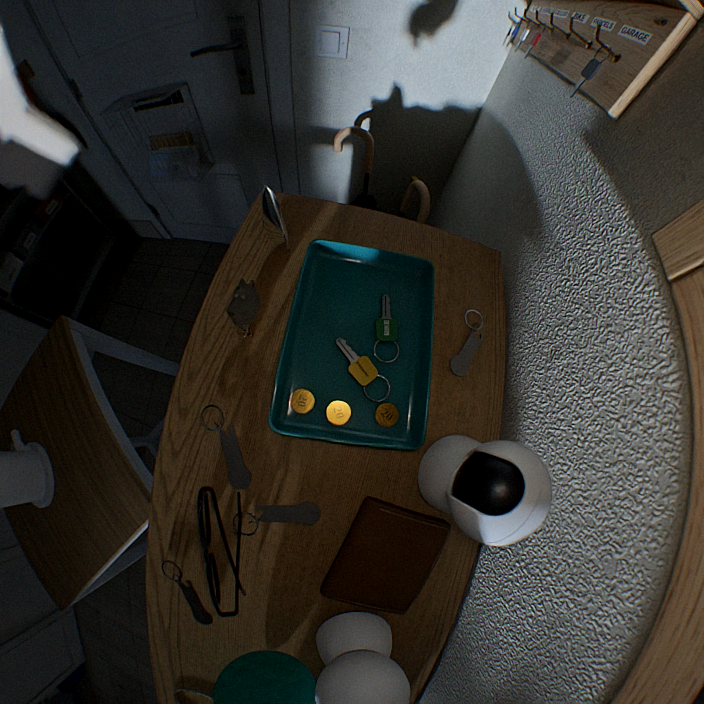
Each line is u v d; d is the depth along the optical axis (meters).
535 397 0.214
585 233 0.169
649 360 0.101
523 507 0.108
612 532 0.089
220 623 0.145
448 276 0.280
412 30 0.288
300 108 0.534
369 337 0.245
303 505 0.192
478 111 0.449
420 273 0.270
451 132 0.534
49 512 0.186
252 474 0.199
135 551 0.401
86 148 0.546
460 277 0.282
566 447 0.159
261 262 0.257
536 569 0.132
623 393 0.118
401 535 0.183
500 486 0.121
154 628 0.123
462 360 0.246
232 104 0.512
